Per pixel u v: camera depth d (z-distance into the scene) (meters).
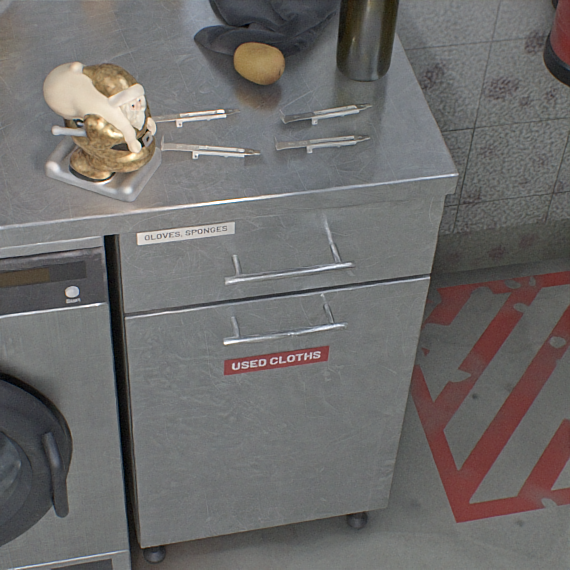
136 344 1.704
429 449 2.391
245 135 1.599
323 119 1.628
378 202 1.578
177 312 1.675
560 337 2.594
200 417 1.855
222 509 2.050
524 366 2.538
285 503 2.079
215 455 1.935
